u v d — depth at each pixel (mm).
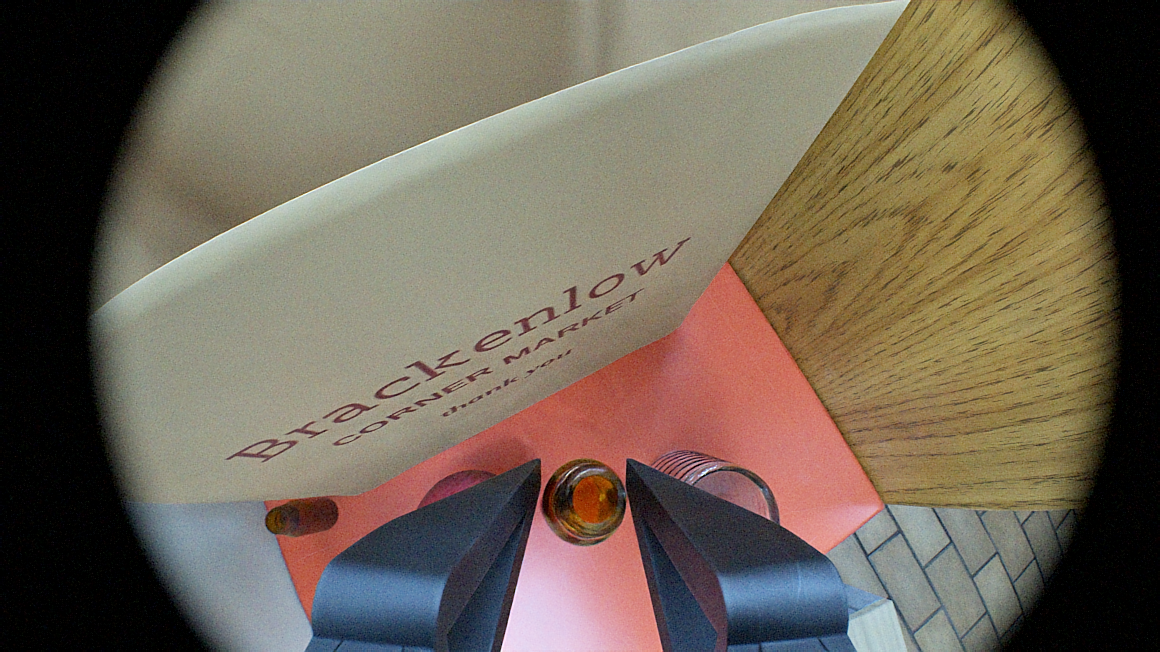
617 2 239
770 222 325
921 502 301
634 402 353
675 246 188
